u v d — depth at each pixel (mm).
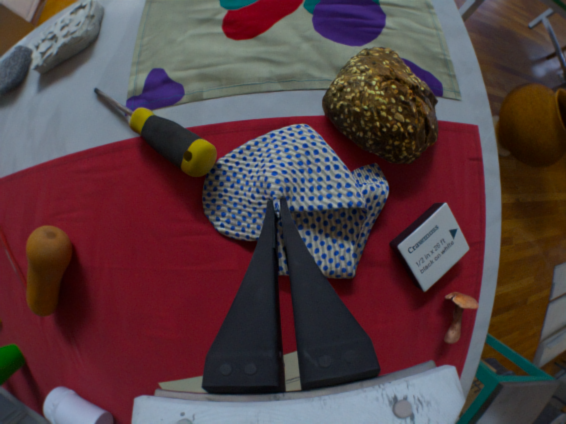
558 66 972
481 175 197
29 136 212
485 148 196
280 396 65
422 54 192
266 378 63
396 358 209
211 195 201
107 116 207
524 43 988
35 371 233
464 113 195
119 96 205
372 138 176
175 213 208
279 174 174
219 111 203
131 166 207
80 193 211
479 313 204
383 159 200
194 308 212
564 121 648
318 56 197
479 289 202
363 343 69
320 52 196
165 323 214
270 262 113
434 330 206
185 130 178
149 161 206
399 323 207
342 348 69
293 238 127
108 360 221
